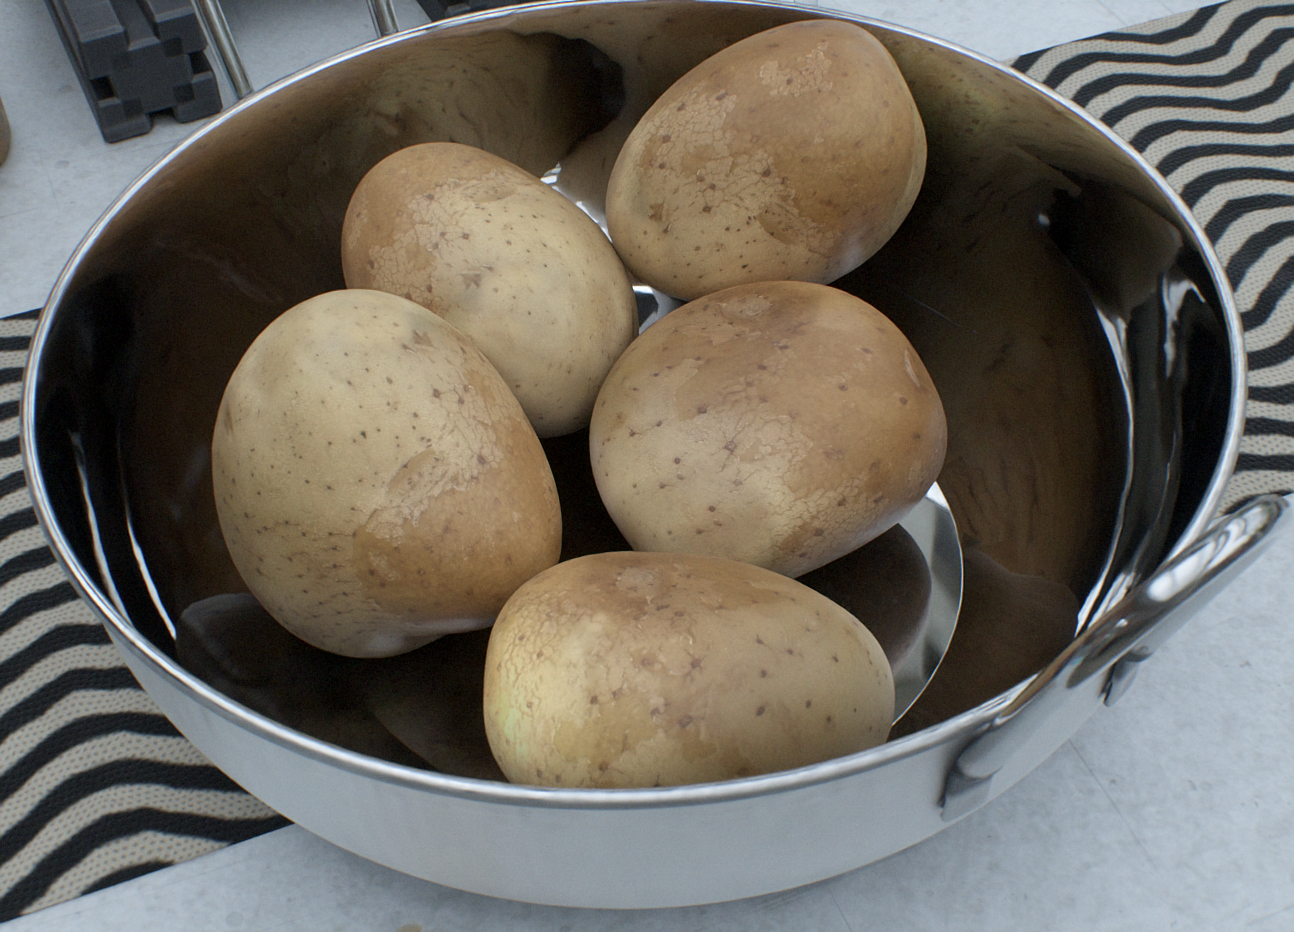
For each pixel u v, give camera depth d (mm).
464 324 424
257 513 395
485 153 459
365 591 393
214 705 321
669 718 336
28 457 367
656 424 408
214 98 599
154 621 407
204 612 424
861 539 421
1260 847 389
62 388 402
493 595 395
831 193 433
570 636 348
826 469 404
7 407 503
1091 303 455
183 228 453
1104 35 618
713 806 311
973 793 331
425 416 388
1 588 454
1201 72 600
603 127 510
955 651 426
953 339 486
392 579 390
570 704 341
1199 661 426
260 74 621
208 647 416
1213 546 272
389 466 386
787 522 403
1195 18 624
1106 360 449
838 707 348
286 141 472
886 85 431
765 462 401
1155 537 407
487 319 422
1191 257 407
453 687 424
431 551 387
